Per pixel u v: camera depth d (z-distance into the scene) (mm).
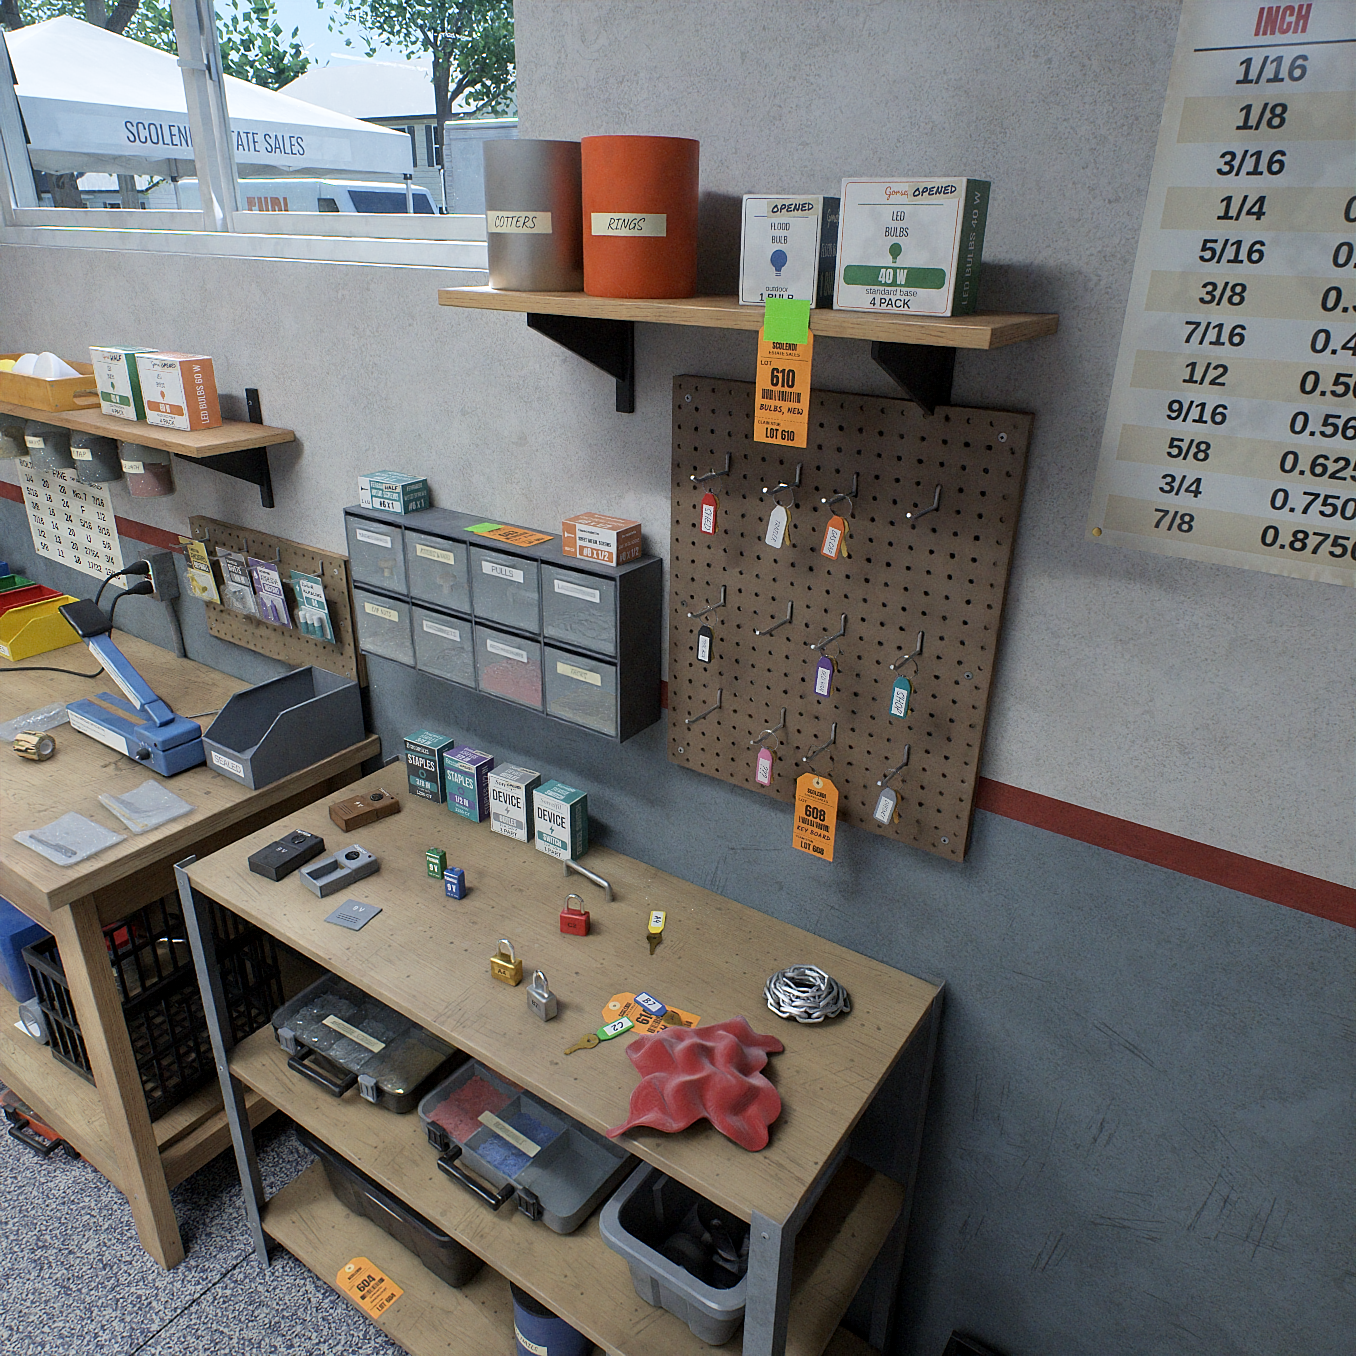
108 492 2265
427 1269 1790
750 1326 1108
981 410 1093
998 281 1066
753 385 1240
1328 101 867
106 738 1877
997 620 1159
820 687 1272
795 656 1332
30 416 1941
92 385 1956
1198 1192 1275
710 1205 1392
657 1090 1149
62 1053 2087
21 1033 2179
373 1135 1591
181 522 2133
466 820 1729
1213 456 1003
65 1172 2096
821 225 1001
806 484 1242
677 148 1074
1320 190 890
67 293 2100
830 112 1108
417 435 1641
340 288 1634
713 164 1204
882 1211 1484
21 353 2237
